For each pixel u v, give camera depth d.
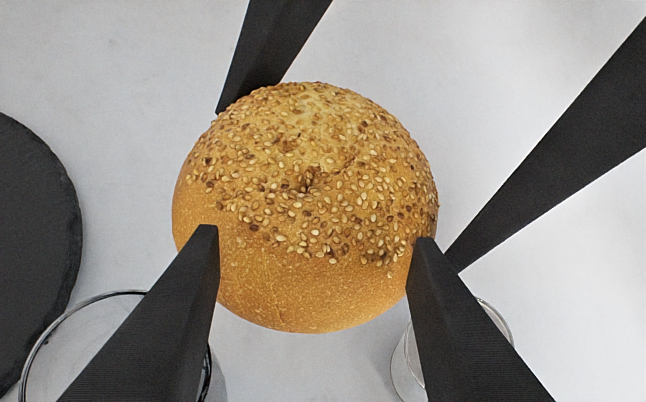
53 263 0.370
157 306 0.083
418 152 0.144
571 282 0.431
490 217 0.127
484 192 0.456
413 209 0.134
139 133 0.442
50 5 0.485
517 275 0.428
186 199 0.127
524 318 0.414
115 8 0.492
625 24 0.559
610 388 0.399
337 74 0.490
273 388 0.372
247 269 0.121
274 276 0.120
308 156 0.126
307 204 0.120
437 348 0.094
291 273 0.121
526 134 0.486
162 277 0.089
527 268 0.432
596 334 0.415
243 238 0.120
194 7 0.503
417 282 0.111
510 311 0.415
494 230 0.128
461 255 0.132
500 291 0.421
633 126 0.111
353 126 0.134
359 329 0.396
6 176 0.392
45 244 0.375
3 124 0.409
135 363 0.072
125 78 0.462
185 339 0.079
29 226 0.379
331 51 0.500
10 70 0.452
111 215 0.410
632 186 0.476
